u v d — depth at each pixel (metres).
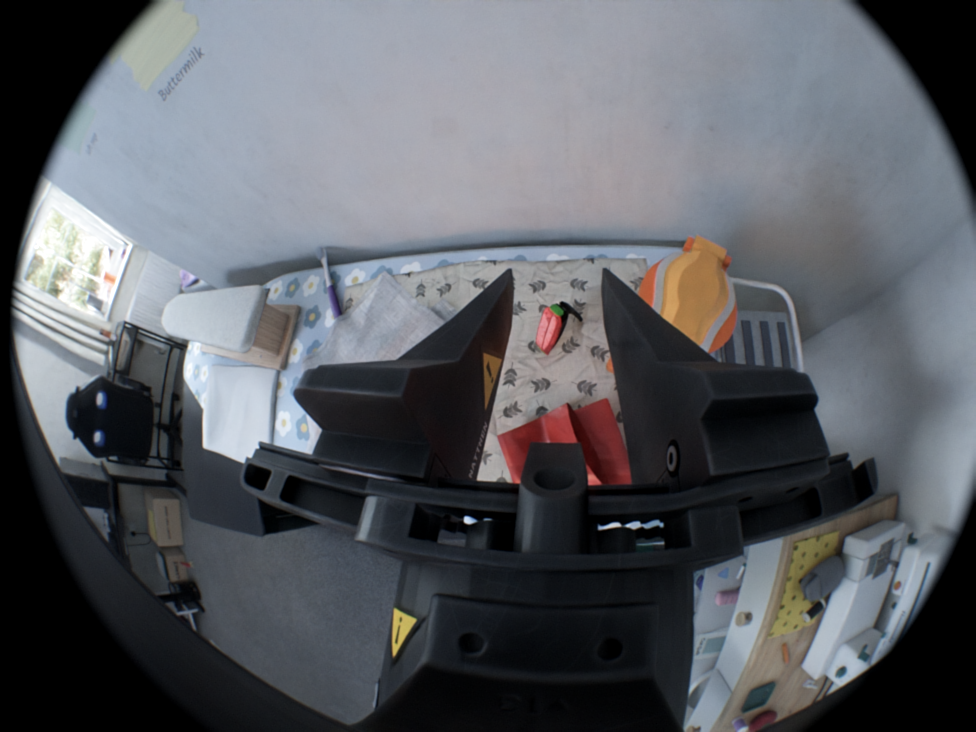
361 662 1.006
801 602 0.272
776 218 0.325
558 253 0.405
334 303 0.446
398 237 0.487
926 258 0.218
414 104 0.250
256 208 0.386
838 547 0.283
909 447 0.262
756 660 0.255
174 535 1.359
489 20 0.165
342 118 0.257
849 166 0.188
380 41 0.177
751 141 0.228
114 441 0.904
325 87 0.214
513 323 0.390
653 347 0.075
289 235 0.469
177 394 1.774
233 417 0.451
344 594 1.140
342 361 0.425
